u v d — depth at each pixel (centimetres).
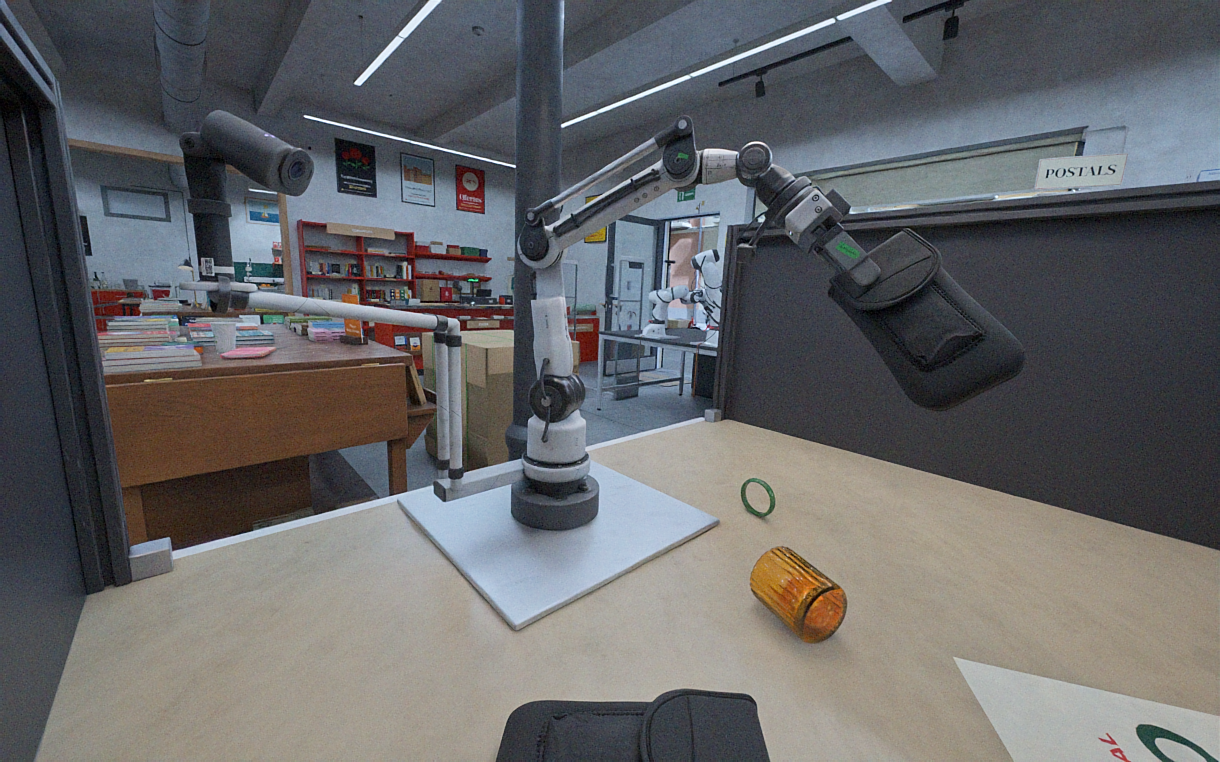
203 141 42.5
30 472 44.5
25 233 50.1
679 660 51.1
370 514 80.6
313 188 642.1
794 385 133.4
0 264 43.1
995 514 89.7
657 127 636.0
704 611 59.1
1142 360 83.8
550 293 77.9
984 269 99.3
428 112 636.1
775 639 54.8
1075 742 43.1
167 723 41.7
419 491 90.9
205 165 44.5
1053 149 363.1
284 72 466.0
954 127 397.5
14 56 38.1
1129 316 84.5
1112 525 87.0
